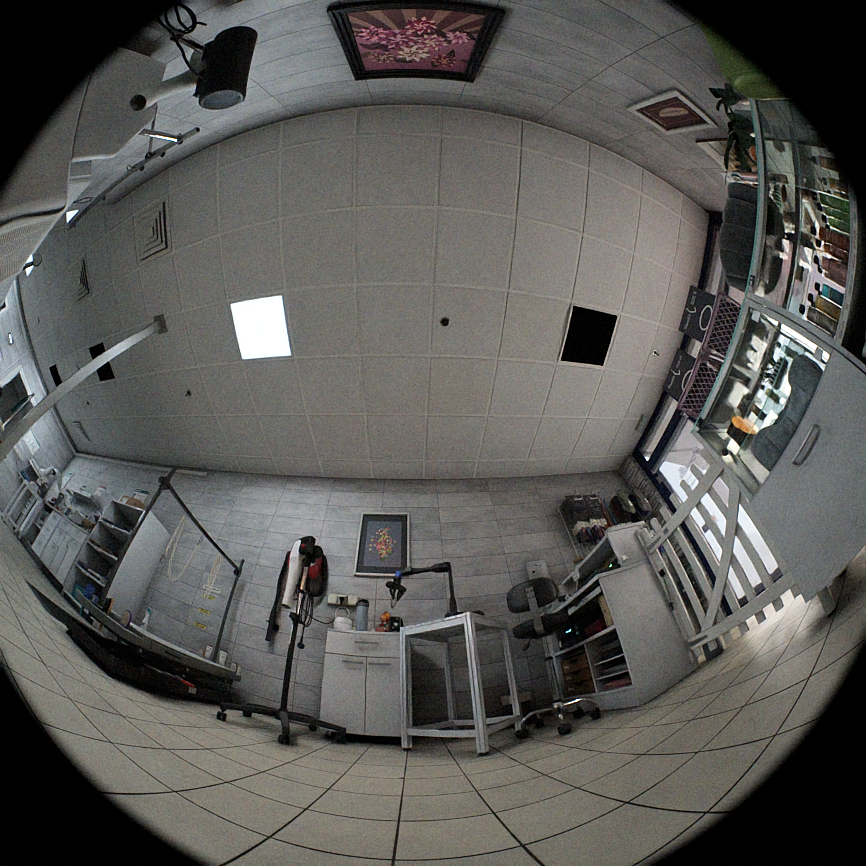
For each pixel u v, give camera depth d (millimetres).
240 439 2704
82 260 991
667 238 1529
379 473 3073
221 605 1666
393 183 1446
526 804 173
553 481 3161
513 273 1877
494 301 2015
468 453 2951
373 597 2000
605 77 374
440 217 1619
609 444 3007
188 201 1199
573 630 1365
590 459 3139
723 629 533
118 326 1662
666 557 2124
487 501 2910
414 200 1534
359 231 1648
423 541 2487
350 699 1036
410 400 2530
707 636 609
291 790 204
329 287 1889
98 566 1257
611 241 1648
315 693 1273
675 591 956
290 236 1601
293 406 2498
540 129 1133
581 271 1836
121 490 2337
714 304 567
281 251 1666
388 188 1467
